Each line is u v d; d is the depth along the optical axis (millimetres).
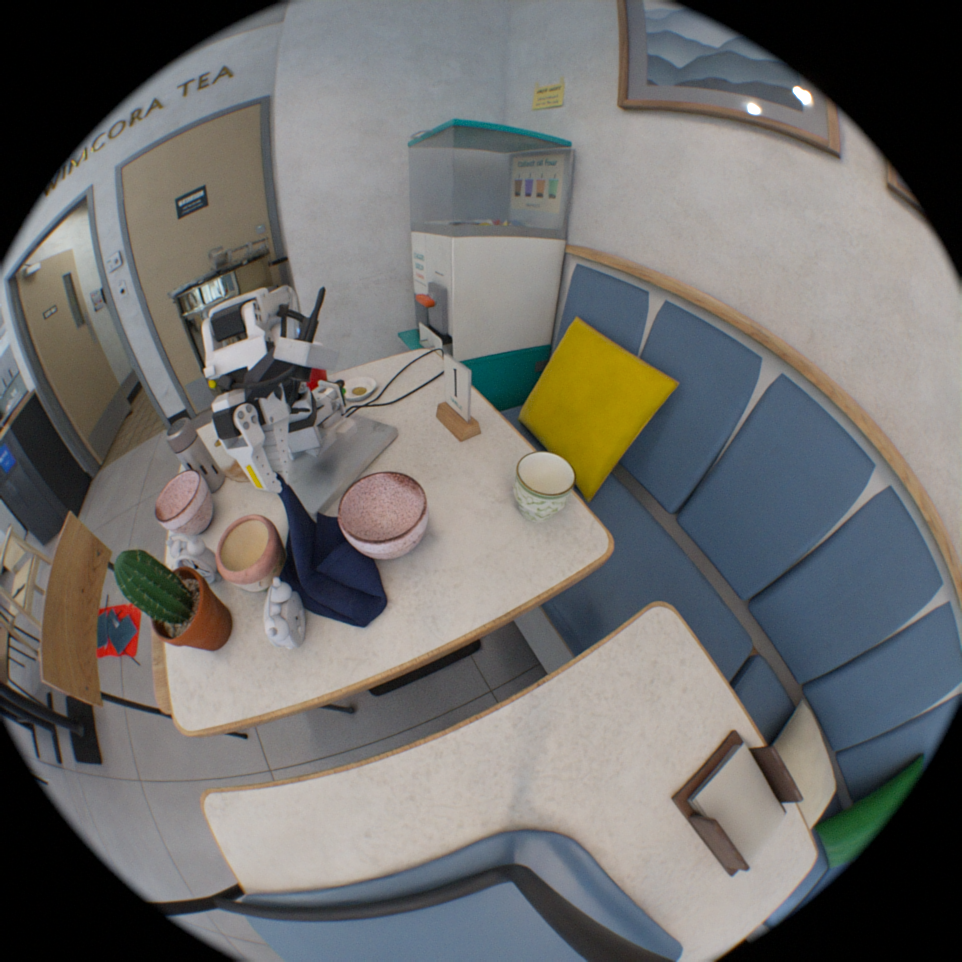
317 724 760
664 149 339
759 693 431
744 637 525
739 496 534
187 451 339
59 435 931
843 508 315
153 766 443
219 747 618
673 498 702
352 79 317
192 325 915
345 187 641
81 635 244
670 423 652
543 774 213
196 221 916
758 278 364
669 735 224
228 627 272
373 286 955
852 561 299
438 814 185
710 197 342
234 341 1067
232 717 216
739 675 485
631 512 758
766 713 395
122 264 730
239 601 304
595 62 229
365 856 145
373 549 296
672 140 305
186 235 938
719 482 574
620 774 205
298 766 652
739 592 567
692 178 343
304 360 182
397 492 368
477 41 273
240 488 416
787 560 444
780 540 456
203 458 370
